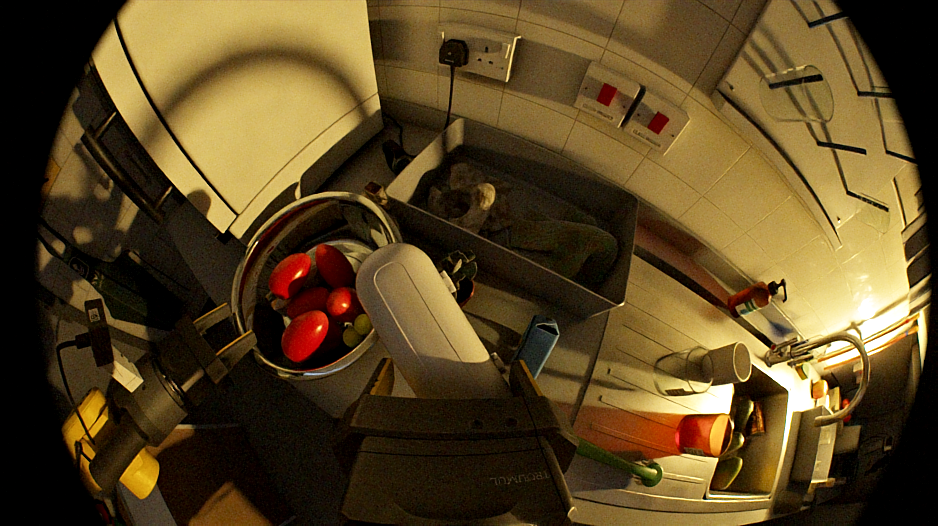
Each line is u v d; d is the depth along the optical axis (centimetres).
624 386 36.8
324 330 27.2
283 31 18.3
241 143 23.7
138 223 45.0
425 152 40.2
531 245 43.0
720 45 16.3
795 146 17.4
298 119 31.2
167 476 25.7
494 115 47.8
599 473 30.6
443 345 15.8
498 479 7.5
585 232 41.4
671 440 33.0
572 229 42.1
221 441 67.6
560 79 35.5
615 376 37.2
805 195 18.6
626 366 38.2
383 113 54.6
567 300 37.4
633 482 29.9
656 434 33.5
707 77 21.7
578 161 48.5
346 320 30.8
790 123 15.8
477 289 41.4
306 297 32.1
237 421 88.9
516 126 48.1
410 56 41.2
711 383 36.6
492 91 43.0
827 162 13.4
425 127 56.4
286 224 34.4
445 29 31.5
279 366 24.7
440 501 6.4
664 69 25.0
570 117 41.0
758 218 32.7
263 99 23.1
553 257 42.7
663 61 24.1
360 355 26.8
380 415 9.8
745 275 44.0
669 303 44.2
